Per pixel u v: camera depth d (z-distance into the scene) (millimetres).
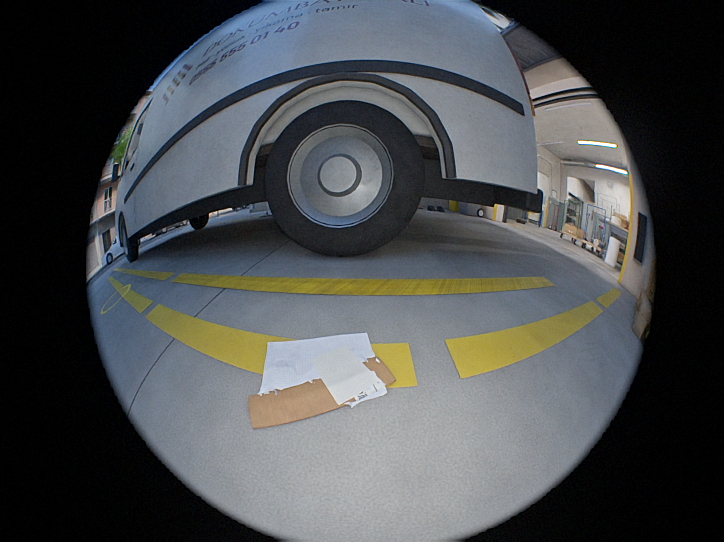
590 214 3555
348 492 80
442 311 421
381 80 404
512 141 486
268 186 606
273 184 599
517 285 528
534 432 95
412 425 174
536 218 5125
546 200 4306
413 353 303
